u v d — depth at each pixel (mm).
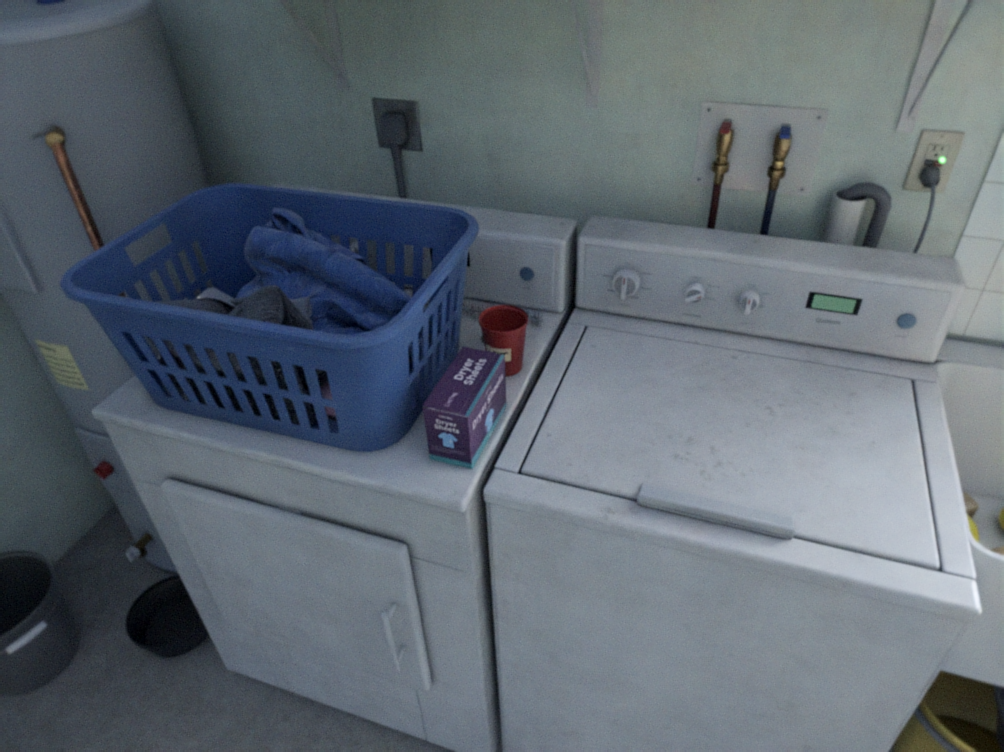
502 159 1585
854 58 1244
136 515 1978
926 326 1260
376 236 1369
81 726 1757
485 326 1310
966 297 1414
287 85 1660
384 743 1699
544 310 1491
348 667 1577
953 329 1460
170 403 1259
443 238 1324
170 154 1522
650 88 1389
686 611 1105
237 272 1494
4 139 1317
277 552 1316
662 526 1027
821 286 1283
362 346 979
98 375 1653
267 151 1791
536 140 1532
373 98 1600
